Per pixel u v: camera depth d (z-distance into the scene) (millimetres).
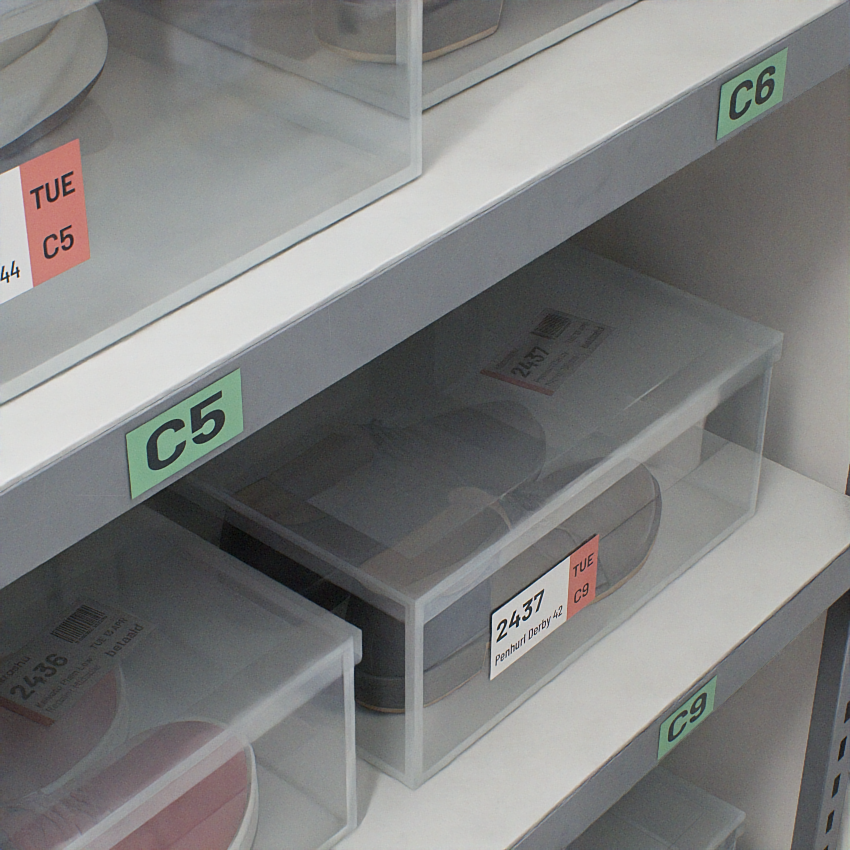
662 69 1024
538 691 1282
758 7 1086
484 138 962
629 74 1019
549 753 1238
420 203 912
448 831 1185
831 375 1450
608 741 1246
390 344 892
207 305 842
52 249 766
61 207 761
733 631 1329
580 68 1024
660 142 1002
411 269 883
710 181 1446
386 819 1193
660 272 1514
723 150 1426
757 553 1394
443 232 895
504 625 1210
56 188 756
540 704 1272
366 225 896
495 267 932
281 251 877
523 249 945
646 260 1518
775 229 1427
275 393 843
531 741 1246
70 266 777
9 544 754
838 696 1493
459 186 924
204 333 825
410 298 890
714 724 1691
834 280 1412
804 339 1452
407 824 1190
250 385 828
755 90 1054
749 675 1350
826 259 1409
